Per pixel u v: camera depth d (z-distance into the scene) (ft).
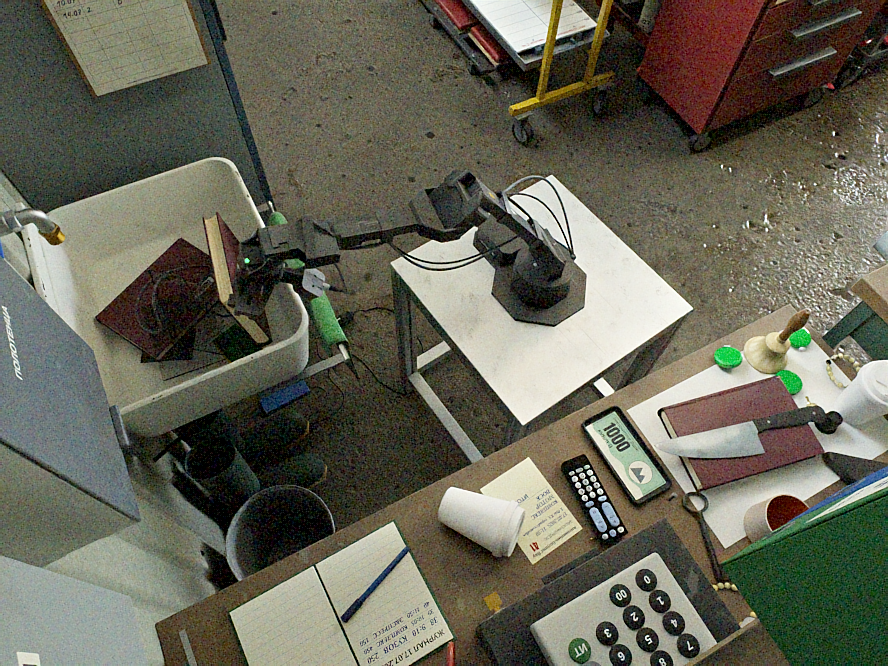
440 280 4.554
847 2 6.924
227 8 9.644
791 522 1.646
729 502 3.491
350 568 3.265
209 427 5.038
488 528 3.154
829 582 1.356
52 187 4.181
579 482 3.474
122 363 4.041
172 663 3.064
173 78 3.977
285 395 6.374
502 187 7.916
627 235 7.564
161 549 3.842
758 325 4.069
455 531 3.395
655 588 2.843
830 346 4.183
